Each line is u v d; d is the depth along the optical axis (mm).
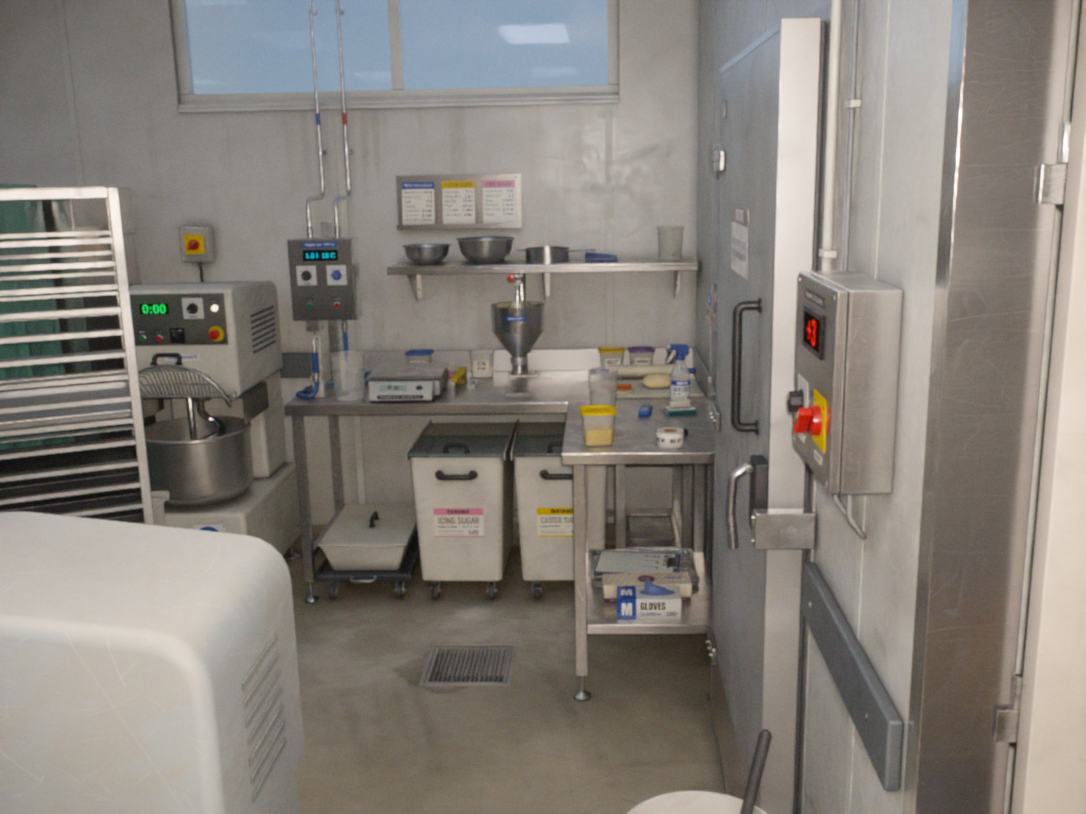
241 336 4284
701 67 4455
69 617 1175
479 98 4650
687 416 3849
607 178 4694
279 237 4811
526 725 3450
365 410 4254
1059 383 1317
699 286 4639
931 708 1472
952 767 1491
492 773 3179
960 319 1350
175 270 4864
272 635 1394
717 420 3085
